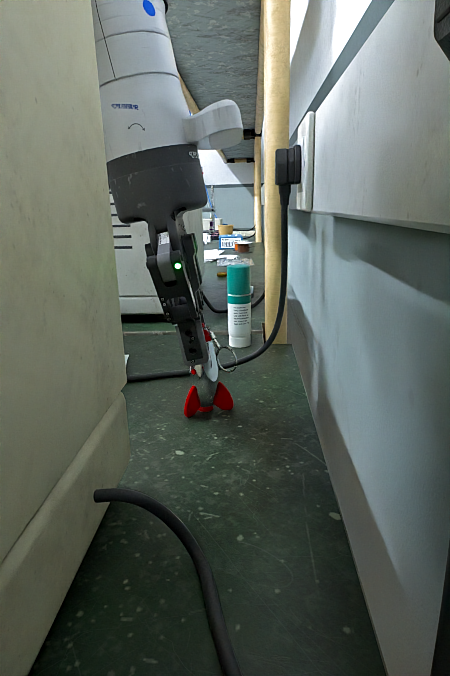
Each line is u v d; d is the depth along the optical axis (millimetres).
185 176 344
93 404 236
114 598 221
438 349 228
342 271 469
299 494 295
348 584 225
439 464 229
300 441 360
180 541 257
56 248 193
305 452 344
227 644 189
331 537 257
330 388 550
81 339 220
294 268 1001
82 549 219
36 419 174
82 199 224
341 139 294
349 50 425
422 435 251
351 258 426
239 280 574
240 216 3563
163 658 191
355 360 414
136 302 724
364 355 380
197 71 1153
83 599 221
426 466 246
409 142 168
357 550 414
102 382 250
